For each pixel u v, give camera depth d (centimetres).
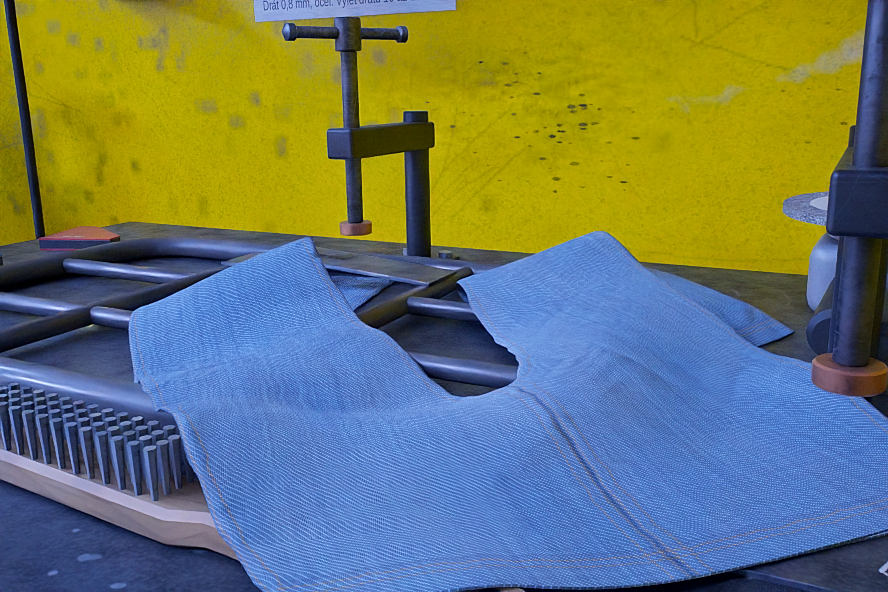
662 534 31.8
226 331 55.1
